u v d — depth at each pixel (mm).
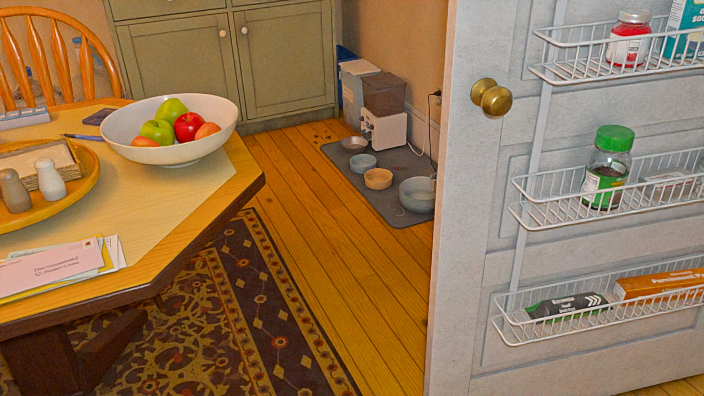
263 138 3060
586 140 1090
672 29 937
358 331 1812
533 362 1414
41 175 1017
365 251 2172
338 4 3403
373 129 2816
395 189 2554
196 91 2847
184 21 2658
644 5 962
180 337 1805
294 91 3070
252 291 1984
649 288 1255
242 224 2345
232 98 2936
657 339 1477
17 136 1379
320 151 2908
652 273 1339
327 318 1866
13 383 1667
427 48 2621
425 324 1830
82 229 1025
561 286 1283
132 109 1284
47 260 930
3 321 829
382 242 2219
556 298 1232
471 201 1084
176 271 954
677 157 1164
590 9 941
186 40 2709
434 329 1245
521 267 1212
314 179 2661
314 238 2255
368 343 1767
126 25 2564
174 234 1004
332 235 2269
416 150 2879
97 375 1604
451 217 1092
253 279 2040
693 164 1186
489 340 1319
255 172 1192
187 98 1331
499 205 1121
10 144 1246
